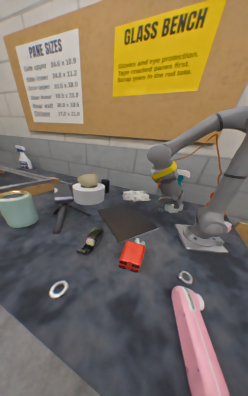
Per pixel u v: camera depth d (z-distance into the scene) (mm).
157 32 465
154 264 308
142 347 176
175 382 152
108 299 227
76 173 1017
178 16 429
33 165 1206
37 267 271
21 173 757
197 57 455
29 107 870
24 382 483
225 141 549
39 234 366
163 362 165
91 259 303
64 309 208
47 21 590
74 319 197
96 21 520
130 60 534
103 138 778
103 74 599
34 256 296
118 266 287
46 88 751
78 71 636
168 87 526
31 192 596
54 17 588
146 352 172
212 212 339
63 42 603
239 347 186
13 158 1288
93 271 275
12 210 339
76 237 369
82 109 722
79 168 978
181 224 475
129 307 219
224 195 307
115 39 522
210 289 263
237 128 261
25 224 379
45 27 605
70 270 272
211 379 137
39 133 976
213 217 332
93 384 145
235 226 675
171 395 143
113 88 609
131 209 560
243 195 618
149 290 249
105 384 146
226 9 386
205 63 454
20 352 549
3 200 319
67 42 596
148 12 452
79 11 527
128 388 145
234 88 454
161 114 580
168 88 527
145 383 149
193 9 410
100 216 492
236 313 227
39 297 220
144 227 439
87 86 653
